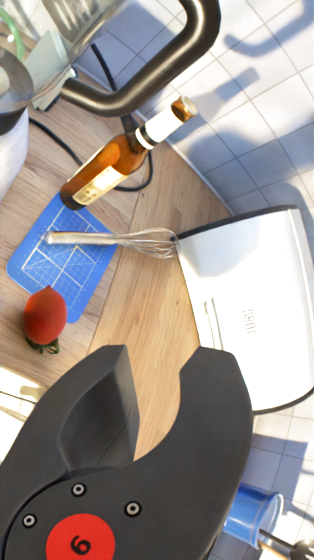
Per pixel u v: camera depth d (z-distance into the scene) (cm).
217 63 28.7
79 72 41.7
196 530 5.6
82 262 42.1
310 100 24.3
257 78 27.0
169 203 49.3
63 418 10.4
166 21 26.2
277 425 57.4
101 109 15.0
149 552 5.8
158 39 29.8
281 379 42.8
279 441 55.4
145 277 47.0
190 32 7.9
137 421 16.2
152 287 47.6
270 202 48.2
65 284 41.2
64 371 42.0
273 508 46.0
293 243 38.1
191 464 6.9
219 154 45.5
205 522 5.6
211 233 42.5
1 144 22.2
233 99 33.1
